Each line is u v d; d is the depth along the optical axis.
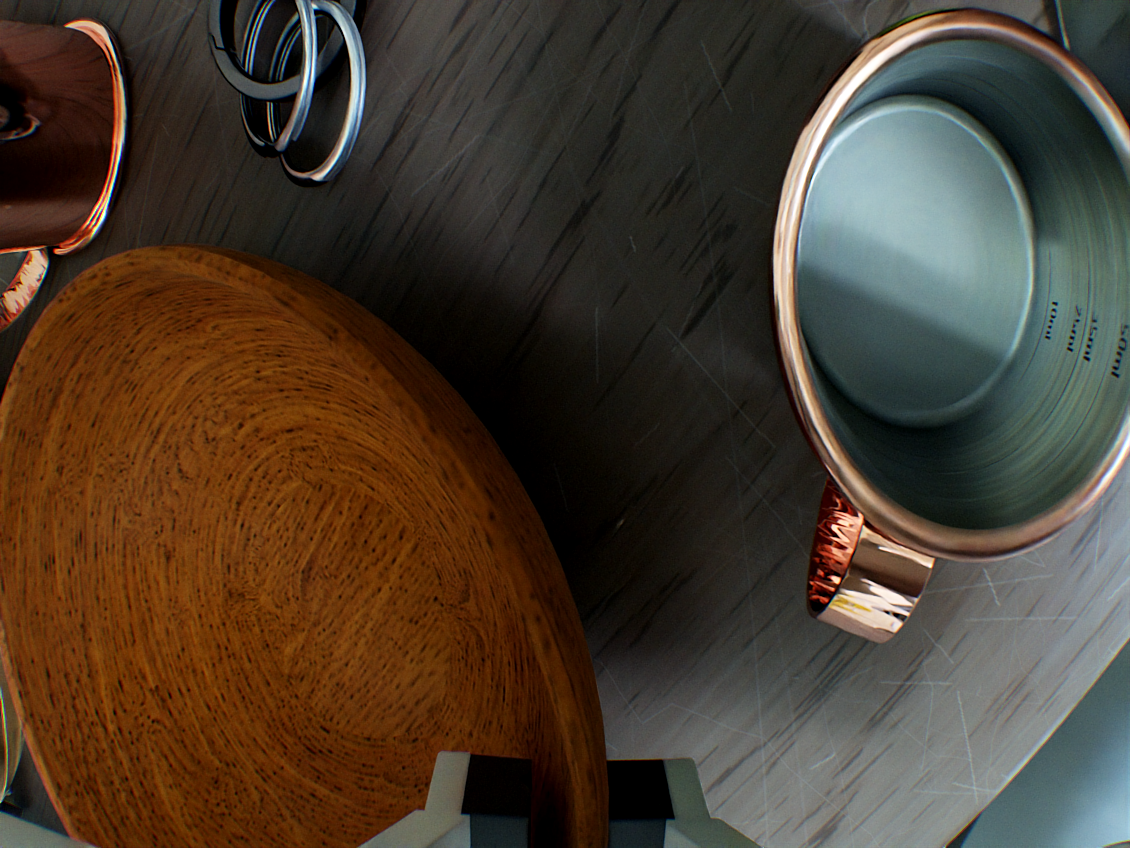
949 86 0.095
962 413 0.113
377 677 0.143
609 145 0.124
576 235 0.128
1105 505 0.108
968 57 0.076
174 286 0.100
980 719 0.121
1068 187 0.084
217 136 0.144
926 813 0.126
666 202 0.123
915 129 0.109
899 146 0.110
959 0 0.103
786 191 0.076
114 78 0.147
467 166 0.131
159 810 0.135
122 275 0.090
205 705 0.146
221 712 0.147
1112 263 0.075
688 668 0.135
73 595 0.130
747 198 0.119
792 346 0.078
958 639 0.120
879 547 0.081
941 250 0.111
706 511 0.129
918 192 0.110
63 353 0.105
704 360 0.125
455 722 0.137
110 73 0.146
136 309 0.106
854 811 0.130
